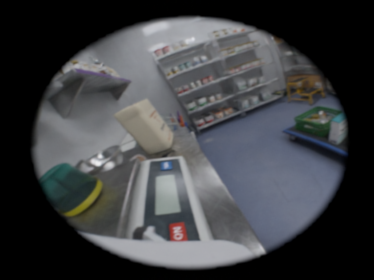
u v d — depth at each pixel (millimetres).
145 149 489
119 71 2091
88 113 962
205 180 287
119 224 161
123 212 180
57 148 568
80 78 608
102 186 267
